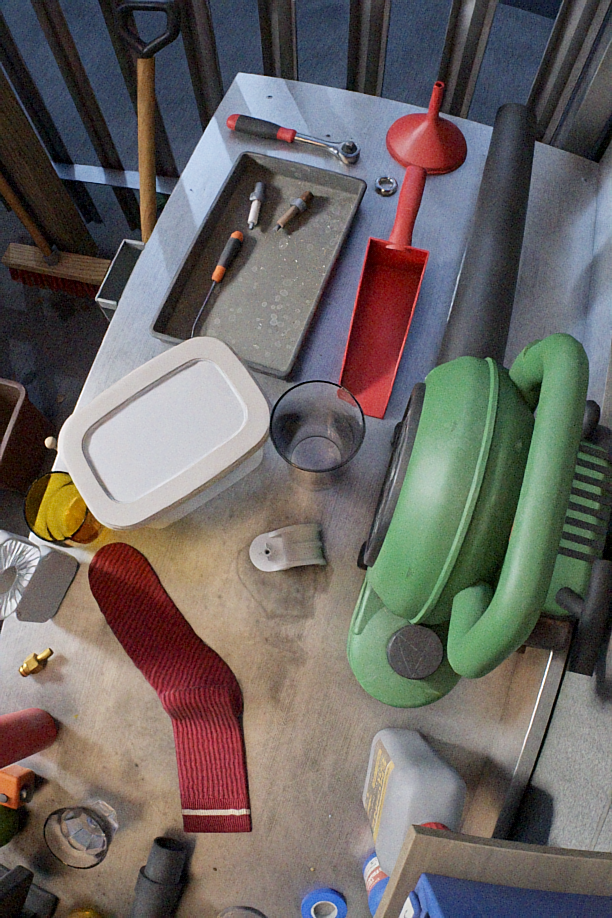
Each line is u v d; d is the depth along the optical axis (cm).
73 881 60.8
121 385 60.2
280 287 77.1
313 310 72.9
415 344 75.5
